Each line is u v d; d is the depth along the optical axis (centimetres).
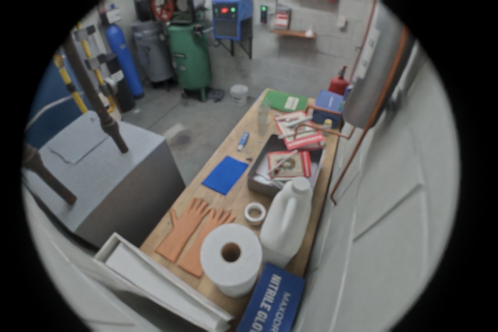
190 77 257.3
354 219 38.4
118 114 248.0
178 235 67.9
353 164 54.5
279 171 82.3
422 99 23.7
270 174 82.0
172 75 306.1
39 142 97.6
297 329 42.7
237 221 71.9
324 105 104.6
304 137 61.0
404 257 17.5
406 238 18.5
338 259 37.5
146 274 34.4
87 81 46.8
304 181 47.5
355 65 194.6
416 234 17.0
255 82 277.8
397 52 24.7
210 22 239.7
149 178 72.2
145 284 33.3
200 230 69.4
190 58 237.6
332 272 37.7
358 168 47.9
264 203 76.6
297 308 52.3
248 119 112.7
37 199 68.7
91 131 76.7
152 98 305.1
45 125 94.7
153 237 68.1
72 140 73.4
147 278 34.0
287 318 46.0
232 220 71.5
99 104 52.6
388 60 28.6
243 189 81.1
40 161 41.8
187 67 246.4
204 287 57.7
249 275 35.2
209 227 69.5
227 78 293.8
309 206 53.7
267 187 73.7
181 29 210.3
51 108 93.4
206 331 53.8
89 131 76.7
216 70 291.8
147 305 43.2
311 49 212.7
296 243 46.8
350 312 23.3
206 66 257.8
